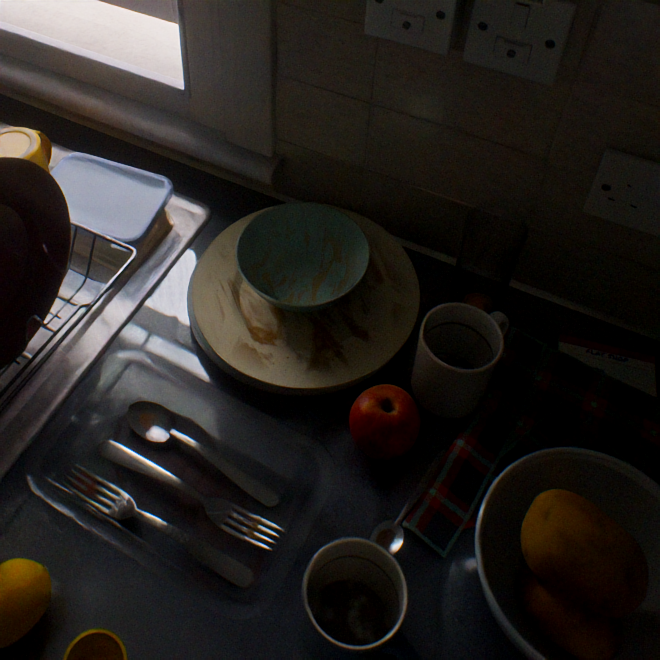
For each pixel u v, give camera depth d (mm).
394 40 709
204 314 810
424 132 812
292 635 594
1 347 758
